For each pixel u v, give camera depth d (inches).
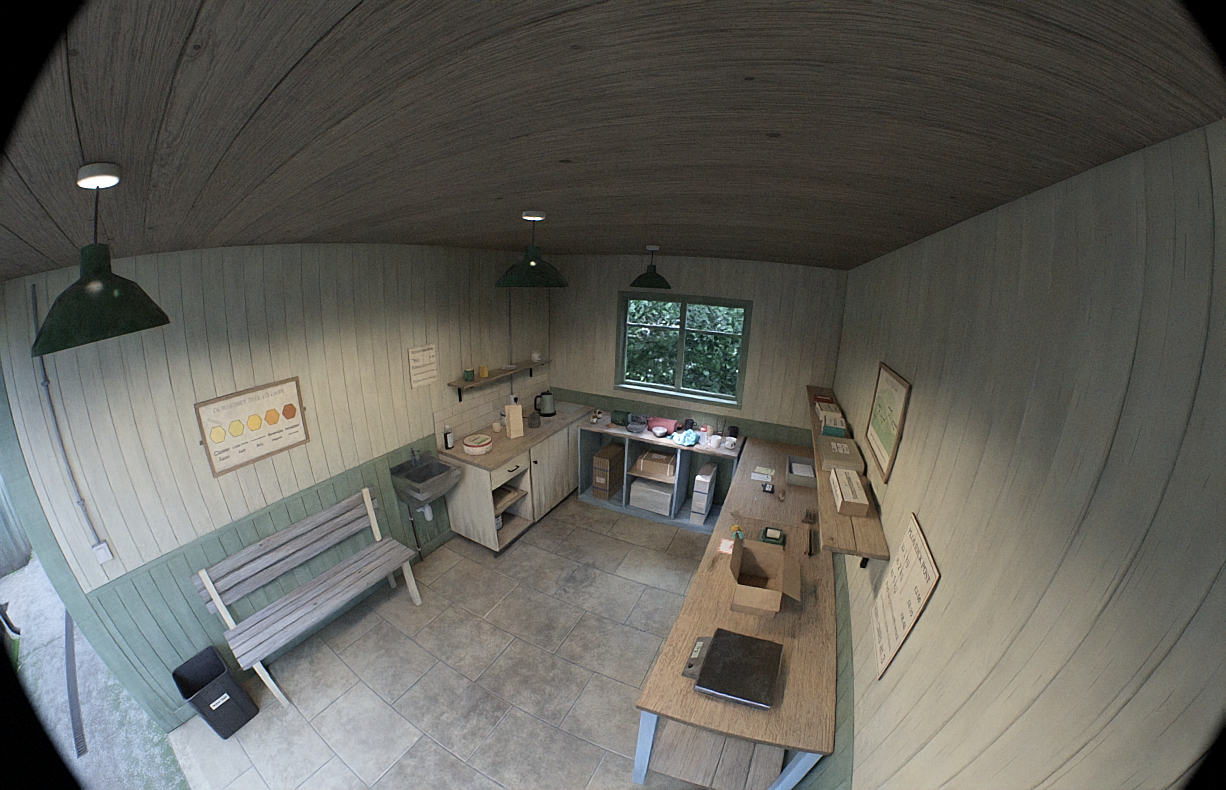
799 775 36.90
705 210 49.95
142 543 33.93
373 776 43.00
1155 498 6.75
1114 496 9.46
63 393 19.85
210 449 49.78
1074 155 10.21
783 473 112.56
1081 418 12.97
